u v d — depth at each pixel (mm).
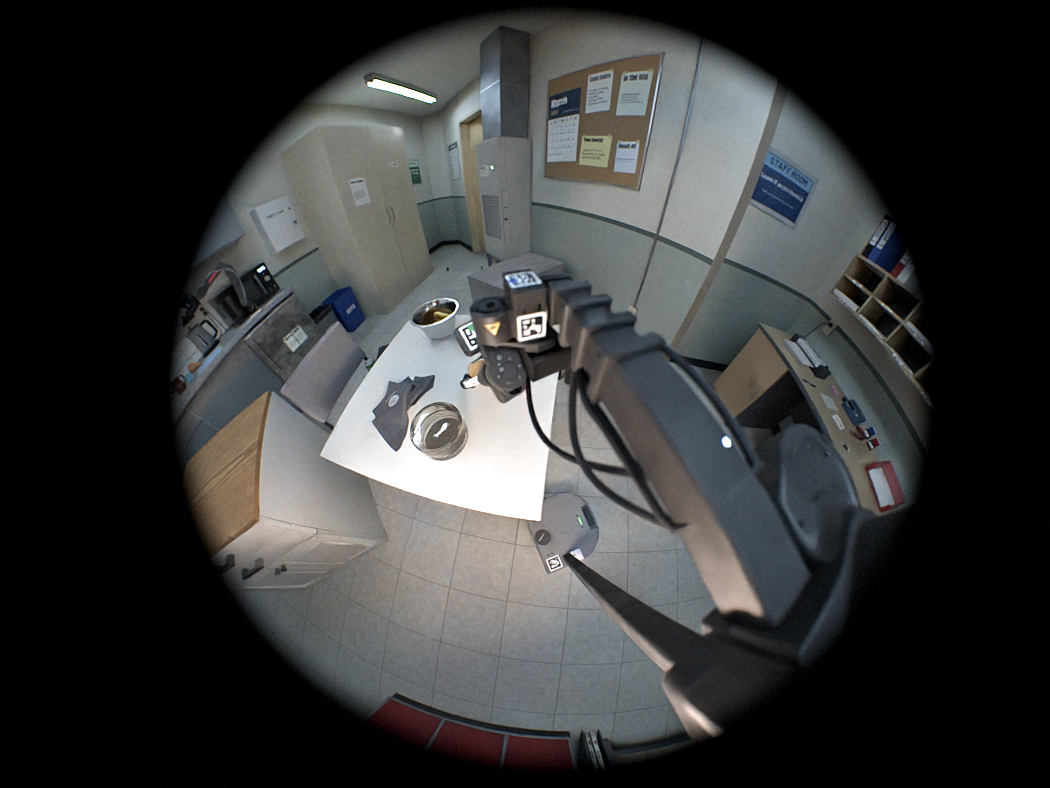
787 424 1234
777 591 51
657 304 1354
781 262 896
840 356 781
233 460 308
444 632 625
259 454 364
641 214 1069
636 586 820
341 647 415
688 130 555
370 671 385
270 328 835
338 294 1772
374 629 546
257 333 737
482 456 507
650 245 1153
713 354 1667
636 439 136
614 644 635
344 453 463
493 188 1486
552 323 228
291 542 376
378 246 1680
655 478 125
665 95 482
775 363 967
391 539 872
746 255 956
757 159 460
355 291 1850
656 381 130
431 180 2682
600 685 495
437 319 747
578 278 1836
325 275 1558
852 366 689
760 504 81
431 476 463
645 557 912
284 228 853
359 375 1557
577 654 608
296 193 841
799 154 379
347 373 820
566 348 242
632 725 322
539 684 502
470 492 451
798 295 1015
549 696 460
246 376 702
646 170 861
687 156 656
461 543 924
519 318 199
